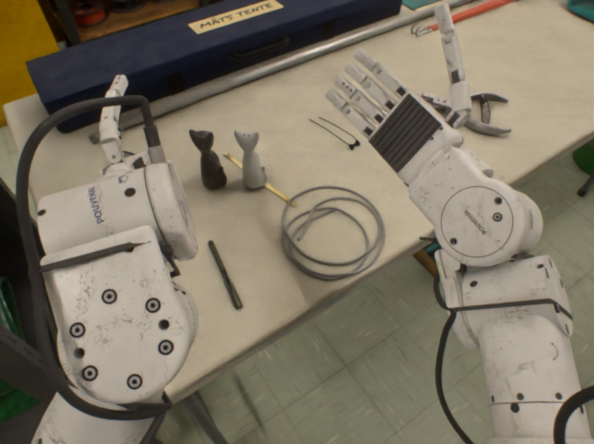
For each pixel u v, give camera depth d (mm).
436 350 1299
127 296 264
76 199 291
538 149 782
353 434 1152
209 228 669
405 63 962
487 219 371
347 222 675
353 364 1273
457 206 390
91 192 294
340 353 1295
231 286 592
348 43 997
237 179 735
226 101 874
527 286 366
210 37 881
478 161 421
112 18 2182
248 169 685
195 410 707
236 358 558
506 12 1122
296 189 720
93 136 802
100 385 255
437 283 451
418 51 994
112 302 262
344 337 1327
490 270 405
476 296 395
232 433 1154
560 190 1711
